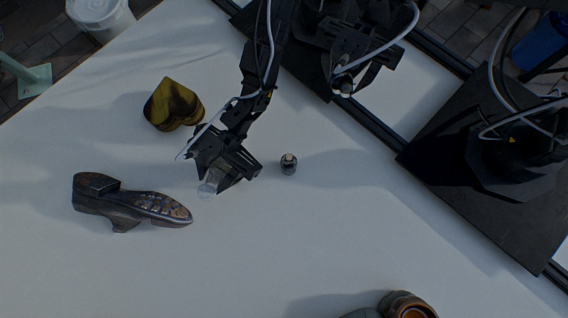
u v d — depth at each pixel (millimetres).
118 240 701
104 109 802
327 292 655
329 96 752
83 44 1796
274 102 792
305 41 791
